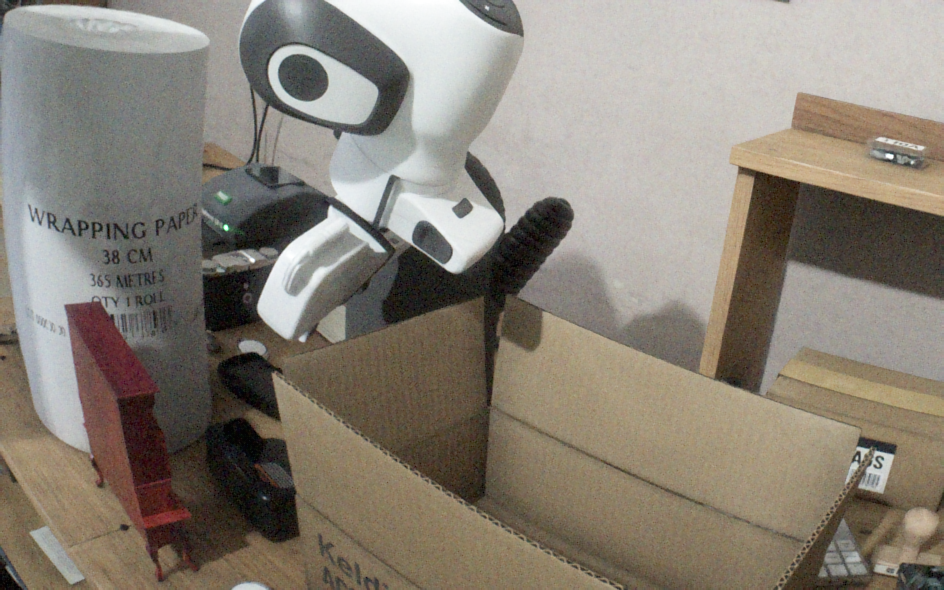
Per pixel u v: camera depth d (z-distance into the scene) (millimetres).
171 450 514
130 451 360
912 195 715
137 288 496
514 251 720
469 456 598
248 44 419
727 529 528
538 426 600
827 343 943
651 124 1043
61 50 447
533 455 602
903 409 768
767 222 857
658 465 555
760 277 873
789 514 511
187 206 558
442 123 478
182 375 539
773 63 986
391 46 451
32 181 442
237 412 623
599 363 585
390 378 517
